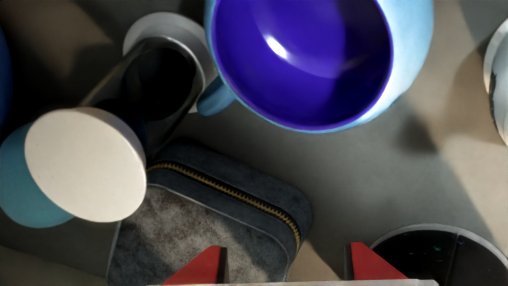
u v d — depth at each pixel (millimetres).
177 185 506
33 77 541
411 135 504
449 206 527
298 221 530
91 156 420
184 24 493
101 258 620
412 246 522
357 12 461
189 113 530
